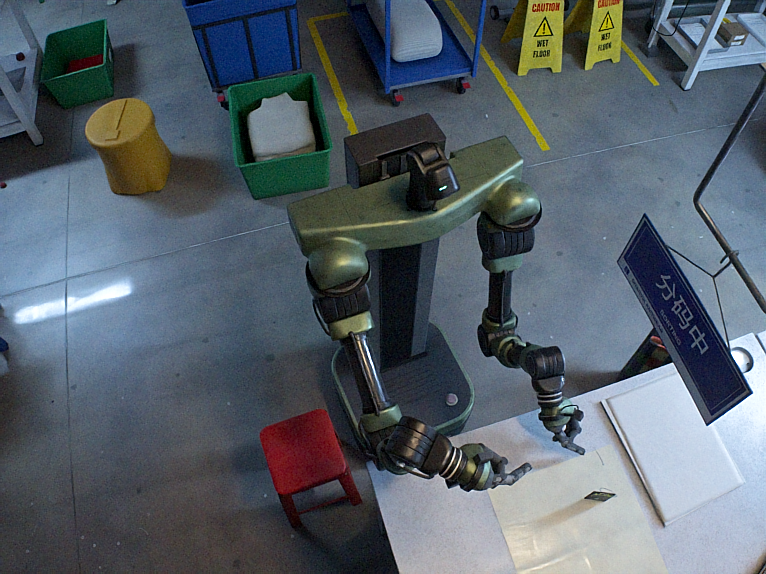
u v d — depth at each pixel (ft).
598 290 8.983
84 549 6.954
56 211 9.885
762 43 11.280
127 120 9.200
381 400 4.419
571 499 4.521
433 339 7.625
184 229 9.636
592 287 9.012
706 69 11.123
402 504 4.529
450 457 3.343
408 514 4.487
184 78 11.698
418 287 5.994
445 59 11.104
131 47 12.347
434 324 7.742
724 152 2.075
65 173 10.362
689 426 4.770
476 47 10.361
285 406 8.033
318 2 13.087
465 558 4.303
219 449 7.707
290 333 8.623
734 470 4.547
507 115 11.030
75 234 9.610
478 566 4.269
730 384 2.360
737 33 10.962
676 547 4.282
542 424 4.862
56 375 8.245
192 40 12.399
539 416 4.488
